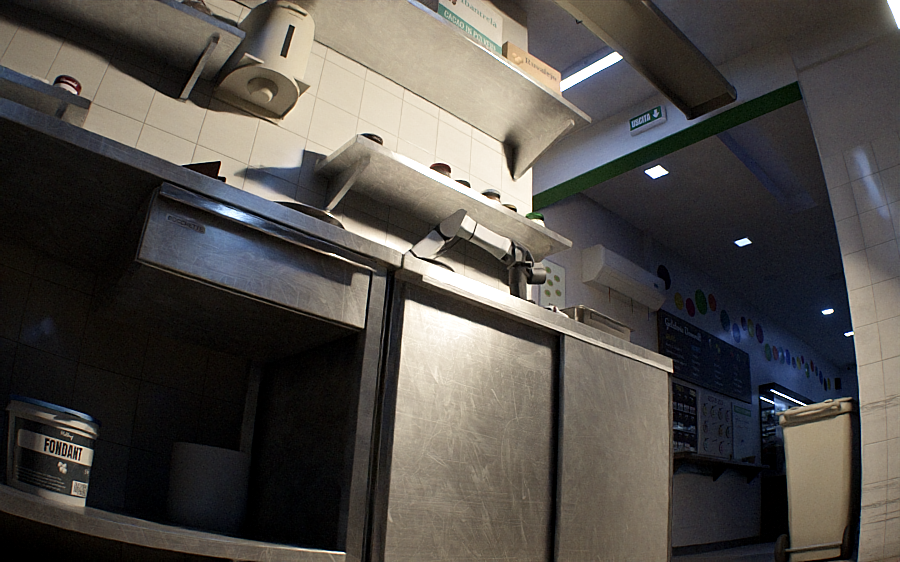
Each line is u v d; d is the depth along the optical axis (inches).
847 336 358.30
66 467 40.64
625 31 126.49
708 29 137.35
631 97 166.43
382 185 90.48
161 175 43.69
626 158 168.39
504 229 101.12
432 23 90.29
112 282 50.09
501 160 117.84
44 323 58.92
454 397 59.16
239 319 53.98
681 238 250.99
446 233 79.41
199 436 68.44
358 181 89.75
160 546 37.58
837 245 242.57
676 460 218.03
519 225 99.49
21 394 55.07
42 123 37.55
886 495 88.37
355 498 49.03
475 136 114.60
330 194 88.17
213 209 46.01
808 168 192.45
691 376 244.96
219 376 72.14
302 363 67.47
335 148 92.43
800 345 362.88
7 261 57.05
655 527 74.14
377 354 54.18
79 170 42.70
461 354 61.11
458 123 112.39
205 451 53.93
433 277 59.36
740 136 193.73
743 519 257.05
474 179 111.34
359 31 92.50
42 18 63.80
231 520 53.39
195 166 57.66
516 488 61.48
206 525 51.56
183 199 44.46
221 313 52.76
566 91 167.01
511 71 99.61
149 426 64.67
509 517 59.88
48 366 58.15
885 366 97.23
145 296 50.07
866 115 112.05
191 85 75.15
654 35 126.36
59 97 54.25
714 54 145.35
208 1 82.71
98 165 42.05
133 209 48.74
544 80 110.26
